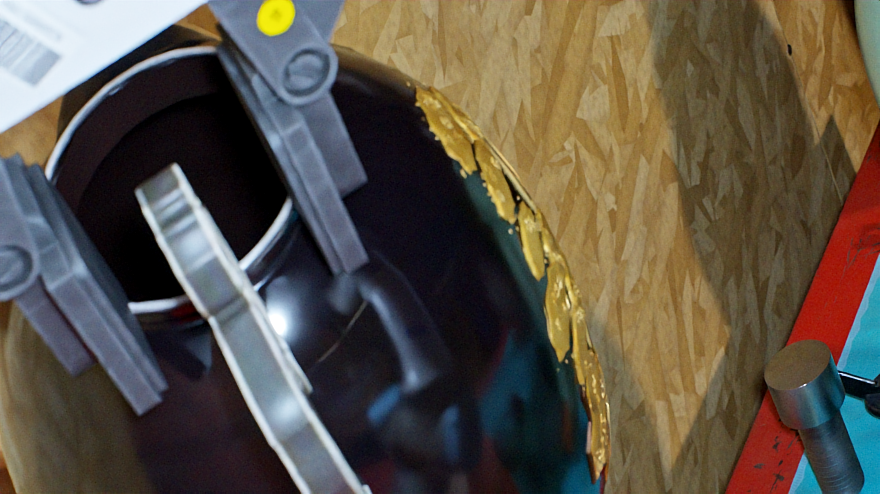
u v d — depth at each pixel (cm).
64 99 37.8
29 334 34.3
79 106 37.3
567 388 38.2
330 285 32.9
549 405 37.3
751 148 99.5
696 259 92.8
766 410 77.9
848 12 113.5
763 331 99.3
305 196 29.5
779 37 103.9
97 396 33.2
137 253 44.3
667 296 89.7
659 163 89.9
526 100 79.3
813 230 106.3
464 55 75.3
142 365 30.0
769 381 67.7
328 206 29.8
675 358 90.0
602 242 84.4
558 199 81.2
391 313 33.5
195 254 26.9
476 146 37.5
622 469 84.6
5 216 26.5
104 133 35.6
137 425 32.9
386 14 70.7
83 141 35.2
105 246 42.9
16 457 35.9
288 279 32.7
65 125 37.4
